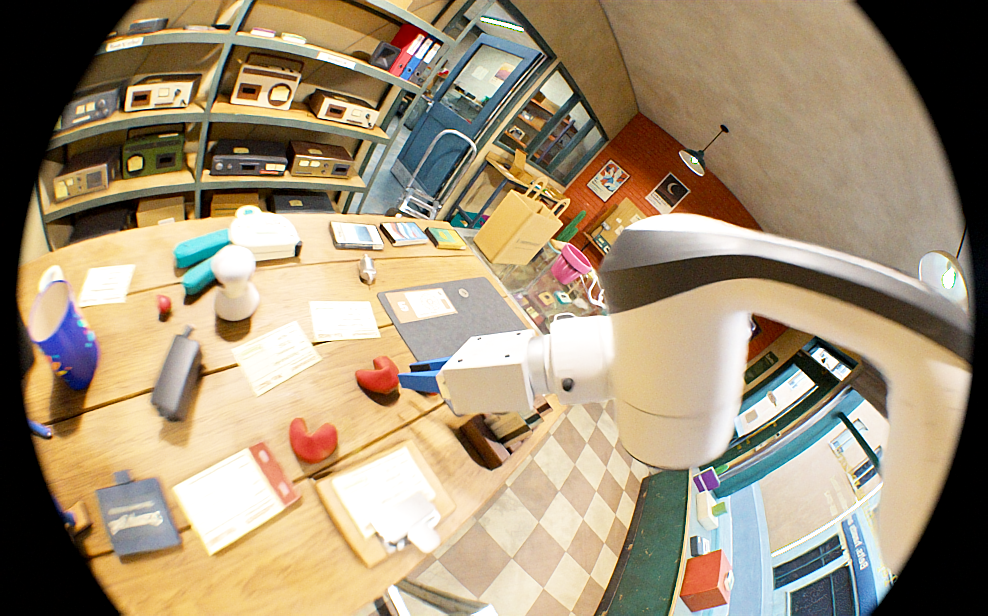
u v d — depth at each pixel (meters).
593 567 1.223
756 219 2.513
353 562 0.184
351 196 1.884
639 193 3.499
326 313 0.366
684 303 0.114
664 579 0.905
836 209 0.848
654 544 1.259
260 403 0.231
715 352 0.114
